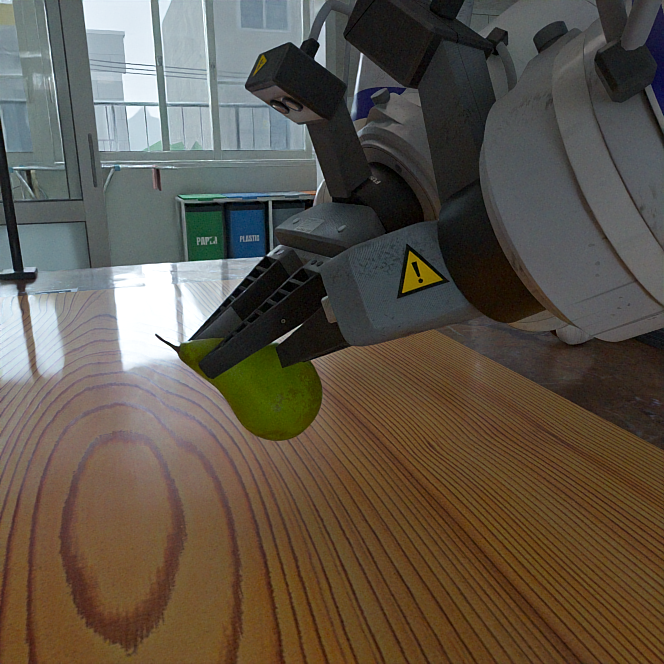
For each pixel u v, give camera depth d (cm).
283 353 32.5
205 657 28.0
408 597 31.6
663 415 53.6
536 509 39.3
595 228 16.3
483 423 51.7
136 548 35.7
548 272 17.7
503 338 76.0
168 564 34.3
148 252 422.1
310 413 36.8
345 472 44.0
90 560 34.7
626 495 40.8
